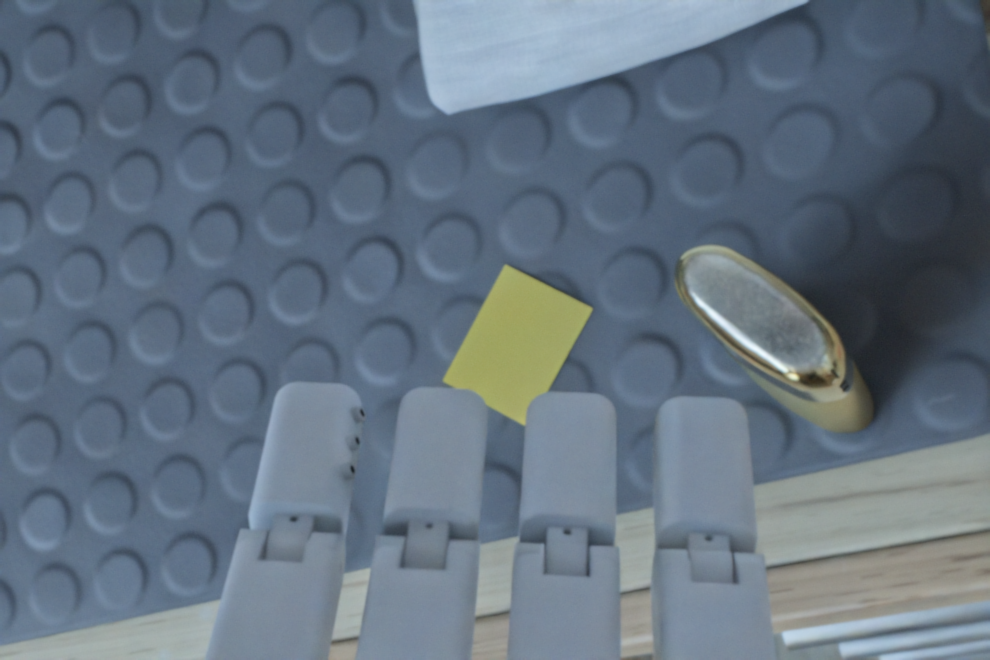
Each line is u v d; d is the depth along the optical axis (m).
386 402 0.371
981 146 0.322
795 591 0.333
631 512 0.348
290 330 0.382
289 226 0.383
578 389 0.352
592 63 0.338
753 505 0.227
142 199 0.400
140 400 0.397
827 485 0.332
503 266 0.361
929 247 0.325
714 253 0.284
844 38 0.334
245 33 0.391
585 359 0.352
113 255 0.403
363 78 0.378
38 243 0.412
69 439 0.405
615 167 0.352
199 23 0.397
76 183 0.409
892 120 0.329
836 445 0.330
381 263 0.373
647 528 0.347
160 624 0.394
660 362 0.345
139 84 0.403
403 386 0.369
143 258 0.399
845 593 0.329
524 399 0.356
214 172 0.393
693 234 0.344
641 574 0.347
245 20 0.392
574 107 0.357
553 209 0.357
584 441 0.235
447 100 0.352
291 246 0.383
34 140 0.415
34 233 0.413
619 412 0.348
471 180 0.365
